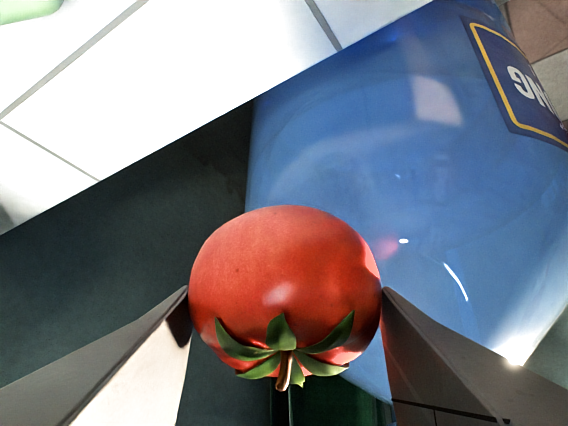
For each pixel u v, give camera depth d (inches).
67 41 8.01
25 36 7.93
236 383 25.42
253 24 7.68
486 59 10.49
